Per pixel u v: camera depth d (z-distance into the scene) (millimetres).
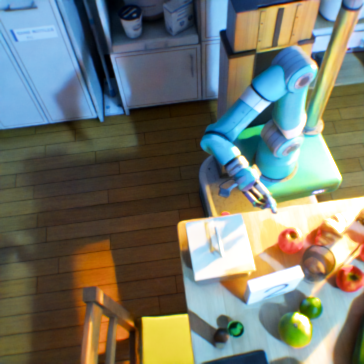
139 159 2134
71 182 2083
